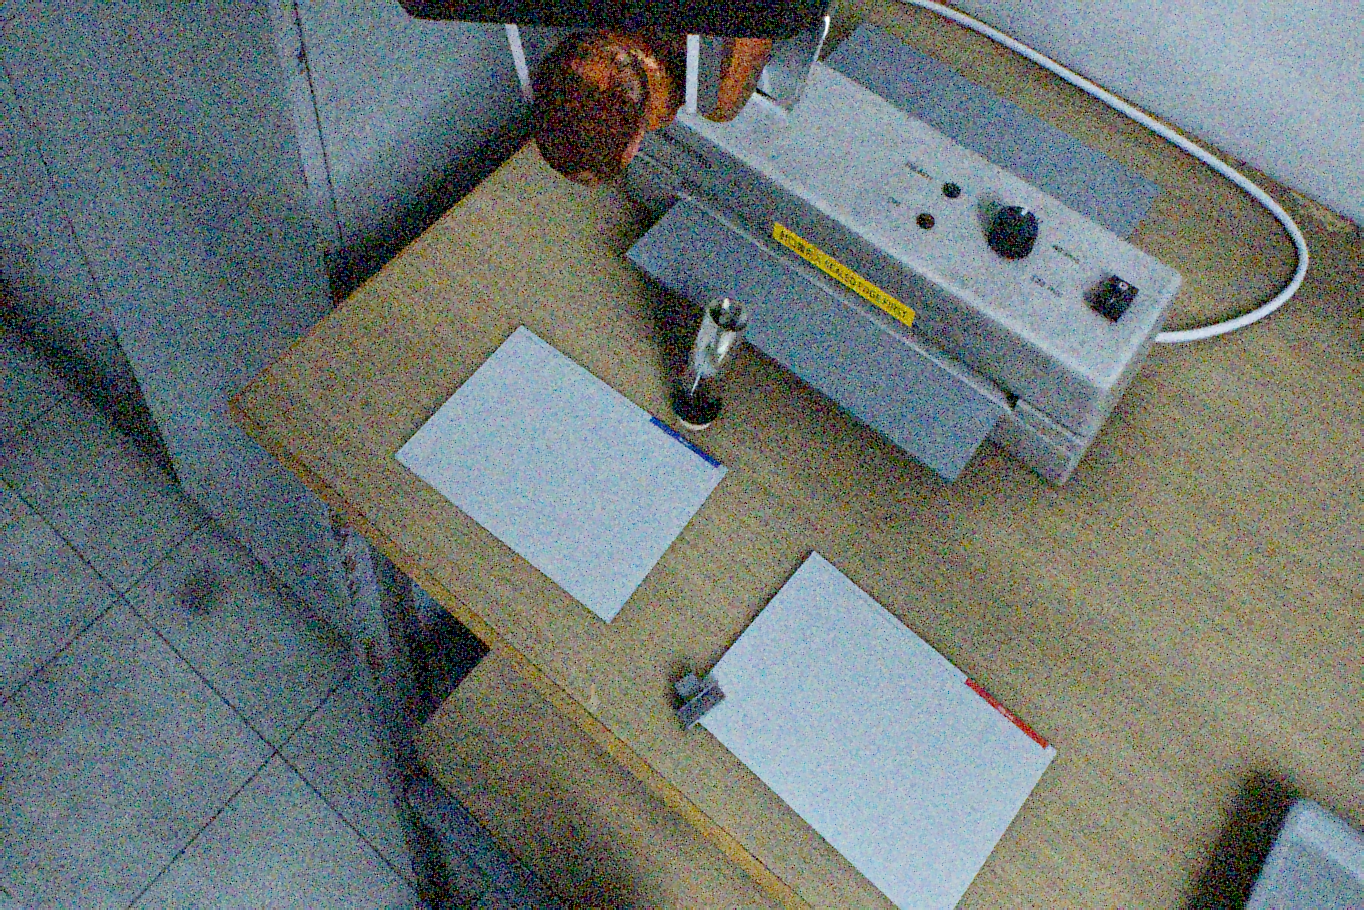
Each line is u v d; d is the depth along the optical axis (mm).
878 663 613
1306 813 563
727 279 703
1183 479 683
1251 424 705
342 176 822
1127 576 648
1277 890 559
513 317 725
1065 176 761
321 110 774
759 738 589
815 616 625
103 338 1358
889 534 656
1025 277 648
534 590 629
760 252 715
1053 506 670
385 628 888
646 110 312
